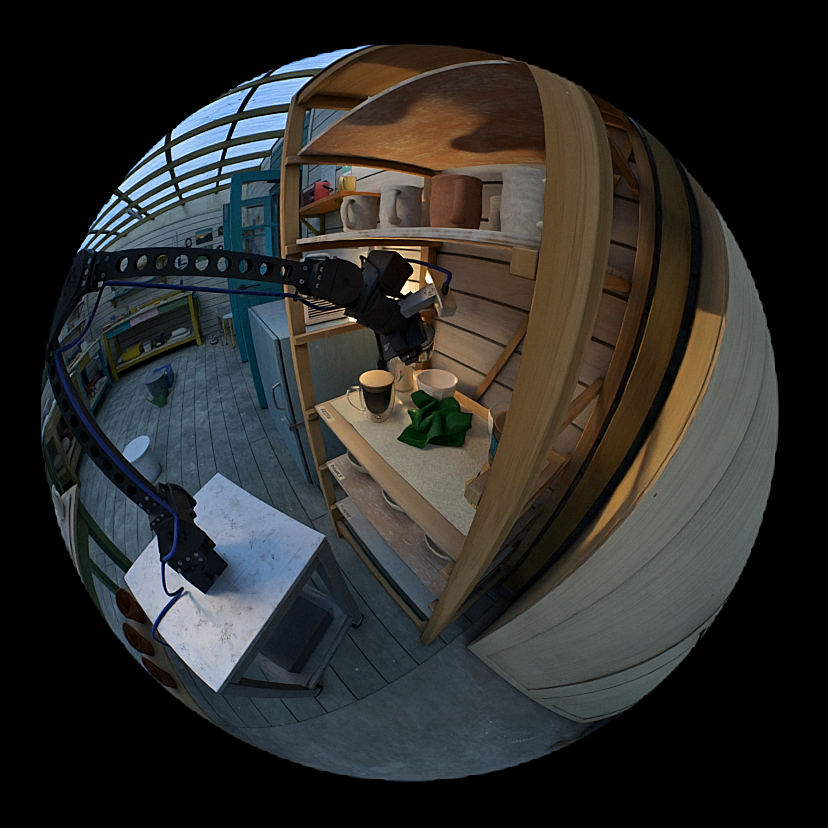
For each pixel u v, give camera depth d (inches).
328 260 12.11
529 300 25.59
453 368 38.48
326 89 11.15
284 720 17.44
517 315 27.48
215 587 13.69
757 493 2.76
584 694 12.25
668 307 12.37
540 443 8.12
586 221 4.52
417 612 37.97
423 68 8.13
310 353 41.64
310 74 16.81
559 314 6.22
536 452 8.34
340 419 30.28
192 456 62.88
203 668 7.88
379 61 6.42
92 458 6.48
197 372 105.72
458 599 16.88
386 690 26.03
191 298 118.84
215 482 21.75
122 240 71.53
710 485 5.55
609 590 10.47
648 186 9.39
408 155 18.93
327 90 11.43
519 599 32.36
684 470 6.66
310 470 52.95
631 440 18.09
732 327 3.66
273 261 10.66
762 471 2.60
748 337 2.96
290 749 10.38
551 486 30.93
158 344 117.94
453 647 32.56
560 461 25.64
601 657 11.24
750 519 2.89
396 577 33.15
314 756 10.40
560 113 2.89
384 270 14.76
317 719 19.48
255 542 17.56
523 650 19.54
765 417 2.58
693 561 6.16
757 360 2.69
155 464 53.70
